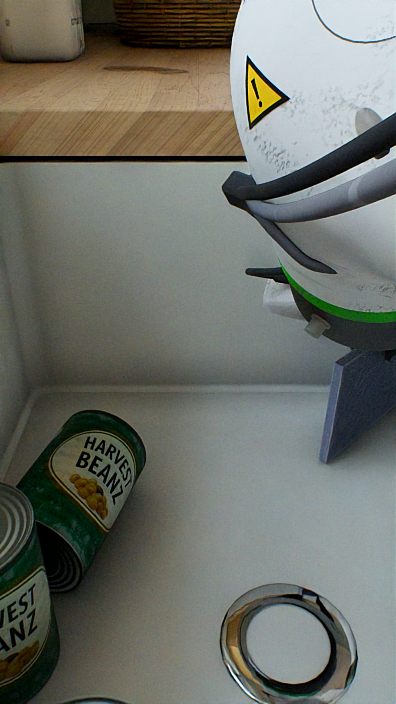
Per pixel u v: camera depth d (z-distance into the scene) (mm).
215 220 495
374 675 337
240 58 185
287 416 547
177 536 425
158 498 457
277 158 188
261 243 505
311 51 166
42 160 473
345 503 452
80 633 360
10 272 508
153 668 341
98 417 430
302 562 405
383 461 493
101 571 399
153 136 457
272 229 226
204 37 990
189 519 439
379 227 176
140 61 795
